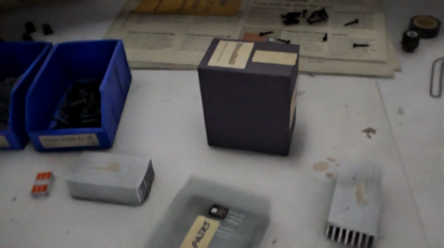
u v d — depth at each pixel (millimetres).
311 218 473
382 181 468
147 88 677
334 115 602
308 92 645
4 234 481
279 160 543
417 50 714
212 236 416
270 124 516
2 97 638
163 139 585
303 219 473
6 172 555
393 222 463
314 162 536
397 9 826
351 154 543
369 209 442
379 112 601
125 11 881
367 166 486
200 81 498
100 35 816
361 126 581
